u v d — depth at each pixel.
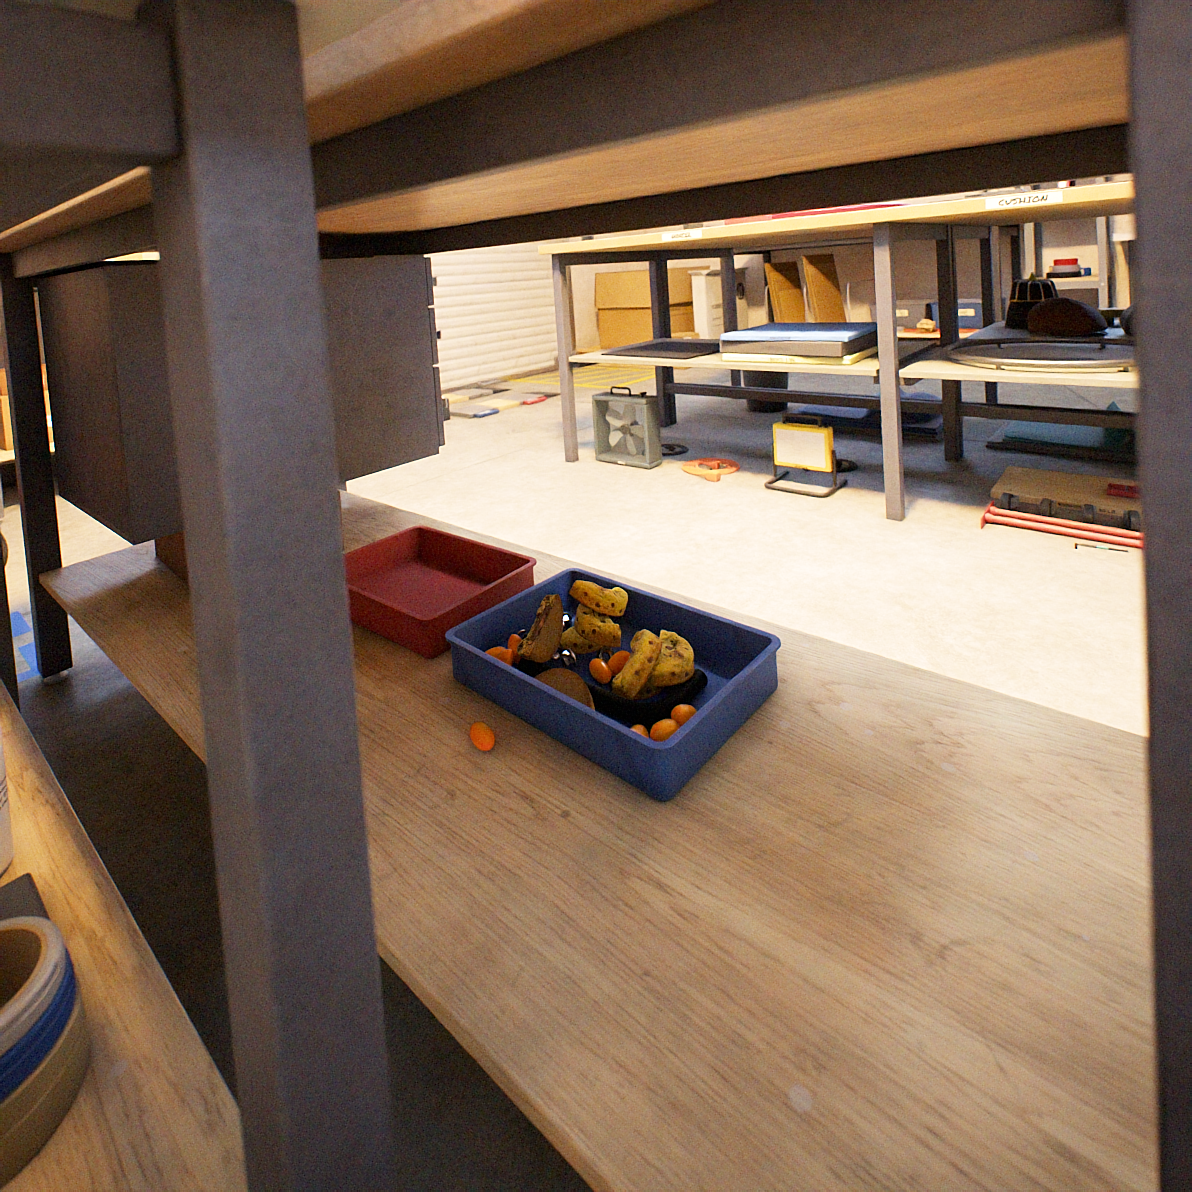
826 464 2.152
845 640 1.314
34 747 0.802
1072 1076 0.419
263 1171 0.298
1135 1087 0.412
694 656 0.890
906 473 2.279
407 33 0.343
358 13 0.313
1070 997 0.463
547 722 0.756
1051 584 1.476
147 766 1.091
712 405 3.589
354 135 0.489
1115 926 0.509
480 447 3.024
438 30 0.327
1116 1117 0.398
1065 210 1.877
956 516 1.885
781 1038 0.450
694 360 2.317
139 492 1.054
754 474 2.378
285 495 0.286
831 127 0.603
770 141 0.653
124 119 0.251
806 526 1.886
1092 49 0.411
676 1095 0.423
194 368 0.276
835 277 5.045
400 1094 0.626
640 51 0.322
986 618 1.359
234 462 0.270
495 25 0.307
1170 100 0.186
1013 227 4.255
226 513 0.269
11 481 2.892
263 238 0.281
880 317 1.866
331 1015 0.297
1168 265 0.189
